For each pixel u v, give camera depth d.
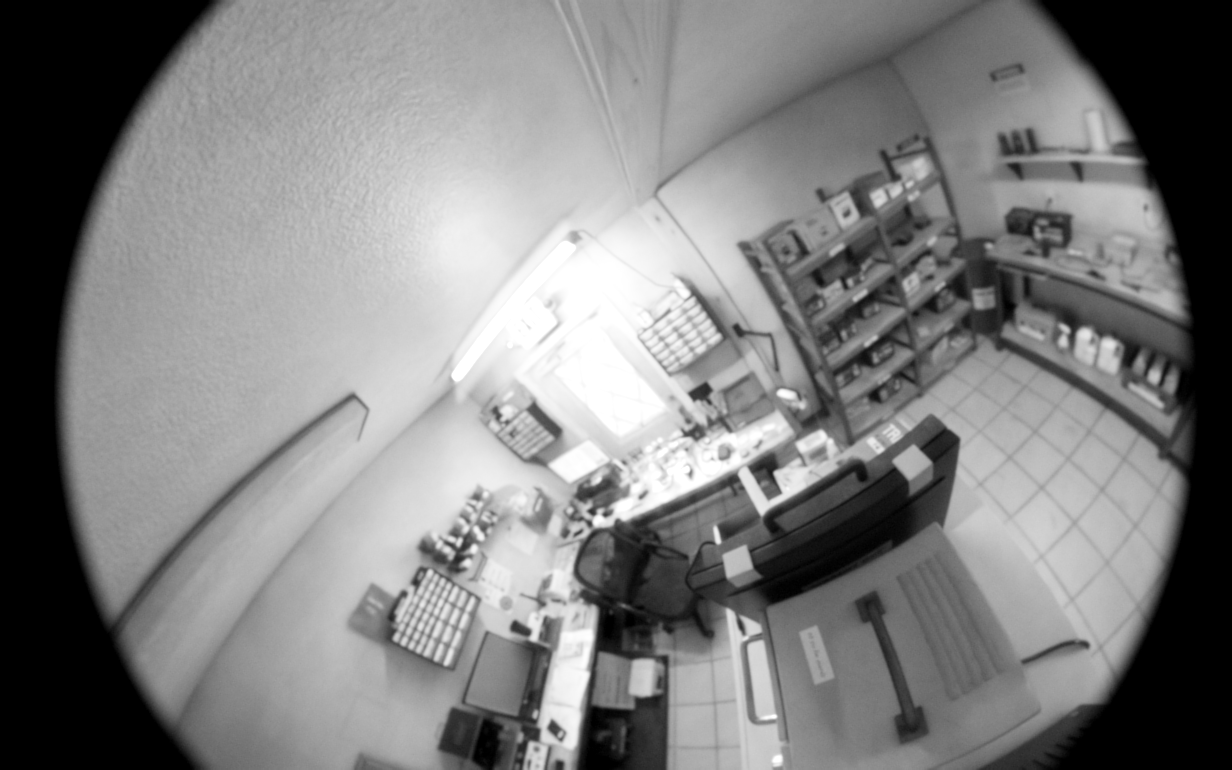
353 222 0.236
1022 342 0.836
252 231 0.106
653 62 0.295
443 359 1.304
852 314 1.685
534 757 0.703
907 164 0.910
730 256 1.754
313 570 0.778
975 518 0.193
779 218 1.575
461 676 1.041
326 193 0.165
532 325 1.955
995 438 0.909
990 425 0.976
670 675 1.435
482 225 0.559
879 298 1.720
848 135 1.157
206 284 0.080
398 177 0.243
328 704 0.405
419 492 1.608
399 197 0.276
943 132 0.794
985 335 1.260
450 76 0.160
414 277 0.497
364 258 0.311
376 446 1.292
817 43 0.411
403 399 1.169
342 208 0.202
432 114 0.194
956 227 0.947
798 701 0.140
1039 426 0.640
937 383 1.509
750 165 1.421
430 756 0.549
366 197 0.224
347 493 1.173
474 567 1.619
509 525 2.079
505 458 2.462
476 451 2.232
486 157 0.351
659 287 1.912
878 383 1.577
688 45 0.311
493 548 1.836
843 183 1.355
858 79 0.882
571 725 0.858
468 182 0.378
